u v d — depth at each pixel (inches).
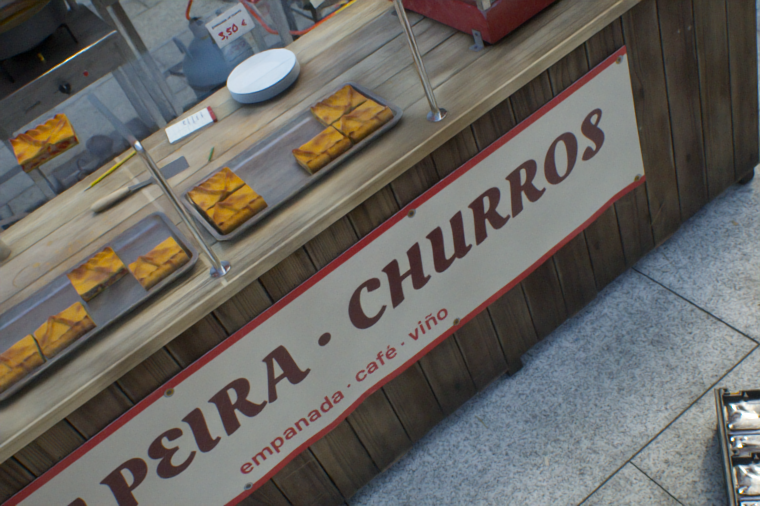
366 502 86.37
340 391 75.86
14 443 59.09
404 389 81.17
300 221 65.34
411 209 70.41
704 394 82.67
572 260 86.52
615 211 87.02
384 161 67.20
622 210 87.32
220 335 65.84
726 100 88.53
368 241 69.49
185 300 63.20
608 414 84.37
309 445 76.87
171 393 65.34
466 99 69.45
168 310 63.04
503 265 80.20
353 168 67.90
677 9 77.77
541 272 84.59
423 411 84.37
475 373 86.23
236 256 64.90
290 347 70.15
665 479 77.79
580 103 75.98
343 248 68.71
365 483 84.54
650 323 90.32
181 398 66.15
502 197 75.98
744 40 85.50
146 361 63.11
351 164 68.37
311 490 80.43
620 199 86.26
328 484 81.42
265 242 64.93
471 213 74.66
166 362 64.16
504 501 81.48
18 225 78.85
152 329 62.11
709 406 81.42
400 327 76.46
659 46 78.75
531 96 72.56
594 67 75.22
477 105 68.49
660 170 87.77
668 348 87.43
